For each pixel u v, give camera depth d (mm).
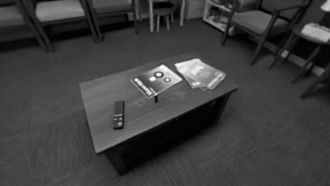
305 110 1441
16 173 950
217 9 2686
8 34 2020
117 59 1880
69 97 1415
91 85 934
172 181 968
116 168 882
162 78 1005
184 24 2737
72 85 1527
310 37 1416
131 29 2494
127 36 2316
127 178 967
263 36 1665
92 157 1046
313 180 1008
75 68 1719
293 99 1536
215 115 1198
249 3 2106
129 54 1971
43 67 1705
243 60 1999
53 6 1781
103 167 1005
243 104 1458
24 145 1079
